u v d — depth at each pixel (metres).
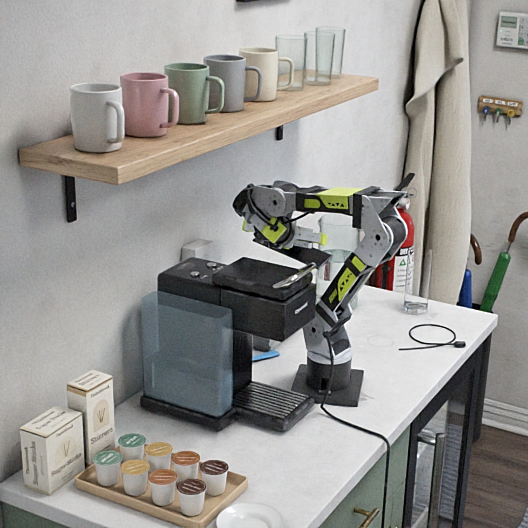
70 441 1.727
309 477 1.791
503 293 3.729
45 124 1.658
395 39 2.906
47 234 1.719
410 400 2.077
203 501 1.667
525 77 3.437
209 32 2.037
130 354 2.018
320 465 1.829
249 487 1.753
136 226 1.947
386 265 3.007
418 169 3.113
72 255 1.790
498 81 3.485
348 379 2.080
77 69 1.701
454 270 3.268
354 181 2.850
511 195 3.594
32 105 1.622
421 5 3.032
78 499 1.699
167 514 1.642
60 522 1.681
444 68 3.058
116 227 1.890
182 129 1.779
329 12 2.496
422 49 2.975
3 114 1.568
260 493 1.737
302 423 1.970
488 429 3.870
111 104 1.561
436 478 2.185
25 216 1.660
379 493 2.024
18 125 1.603
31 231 1.681
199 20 1.996
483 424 3.905
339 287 1.975
